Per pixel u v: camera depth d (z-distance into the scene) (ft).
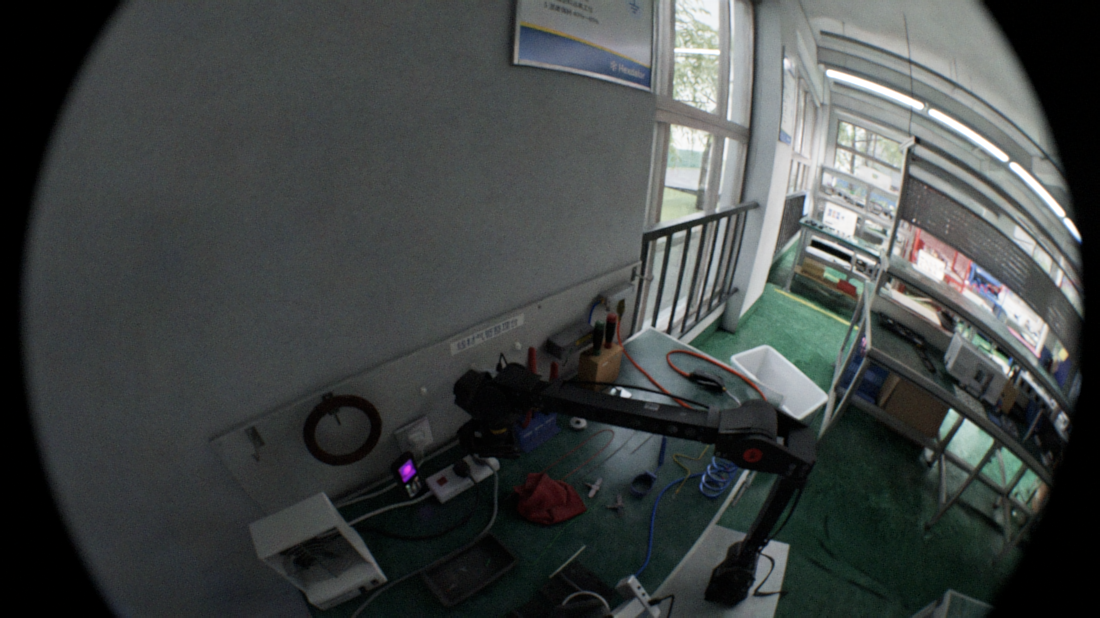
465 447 2.274
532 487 2.417
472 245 2.300
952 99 4.530
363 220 1.712
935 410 4.318
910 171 12.254
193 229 1.006
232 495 1.468
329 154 1.422
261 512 1.671
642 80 2.727
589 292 3.351
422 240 2.027
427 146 1.792
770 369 6.661
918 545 2.649
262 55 0.899
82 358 0.472
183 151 0.811
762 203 7.439
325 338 1.786
